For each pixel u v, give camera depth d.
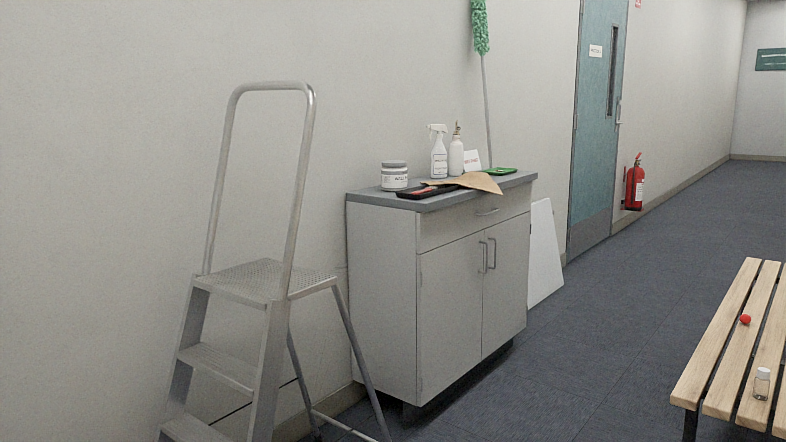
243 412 1.836
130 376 1.507
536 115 3.333
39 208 1.279
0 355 1.255
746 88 9.569
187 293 1.613
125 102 1.402
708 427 2.090
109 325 1.443
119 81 1.384
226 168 1.663
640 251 4.371
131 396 1.517
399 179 2.058
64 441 1.391
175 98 1.506
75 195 1.337
